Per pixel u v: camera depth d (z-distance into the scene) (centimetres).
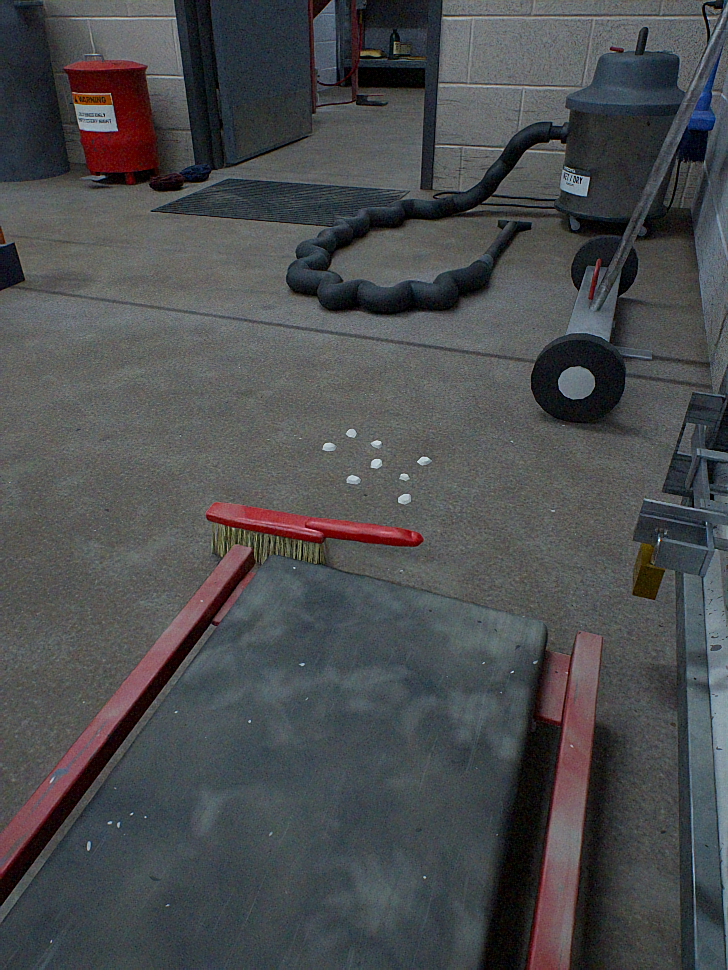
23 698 70.6
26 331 151.8
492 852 46.8
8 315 159.9
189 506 97.9
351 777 51.3
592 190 205.2
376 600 66.8
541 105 242.8
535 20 230.1
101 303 166.3
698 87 112.3
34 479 103.7
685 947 49.2
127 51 284.4
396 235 215.8
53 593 83.4
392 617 64.9
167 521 95.1
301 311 161.4
